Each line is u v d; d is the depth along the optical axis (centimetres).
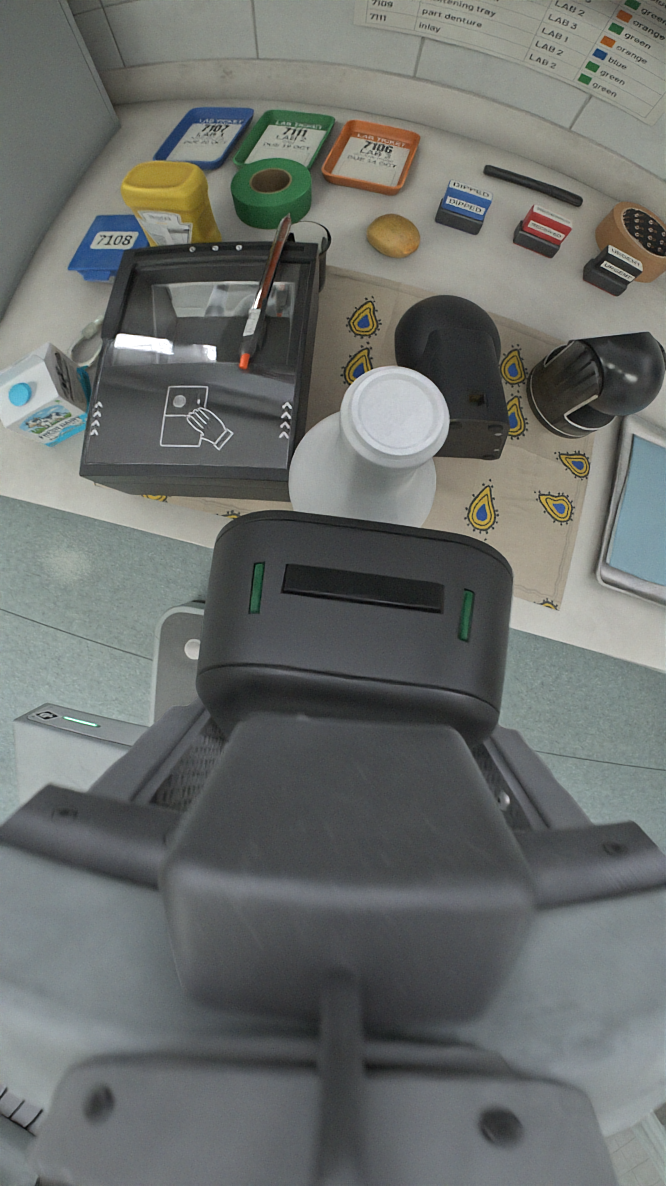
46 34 13.1
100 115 30.8
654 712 141.9
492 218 40.1
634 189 36.8
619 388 29.9
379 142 37.9
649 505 43.0
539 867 6.1
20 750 42.5
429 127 38.5
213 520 41.2
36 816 6.1
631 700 140.8
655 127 25.8
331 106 37.5
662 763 144.0
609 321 41.8
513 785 10.8
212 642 10.4
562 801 9.8
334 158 37.6
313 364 40.5
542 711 138.9
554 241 37.6
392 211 39.5
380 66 30.0
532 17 16.7
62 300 38.2
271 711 10.0
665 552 43.5
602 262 36.8
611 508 41.7
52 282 37.8
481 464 42.1
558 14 15.0
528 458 42.2
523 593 43.3
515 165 39.5
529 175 39.7
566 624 43.8
